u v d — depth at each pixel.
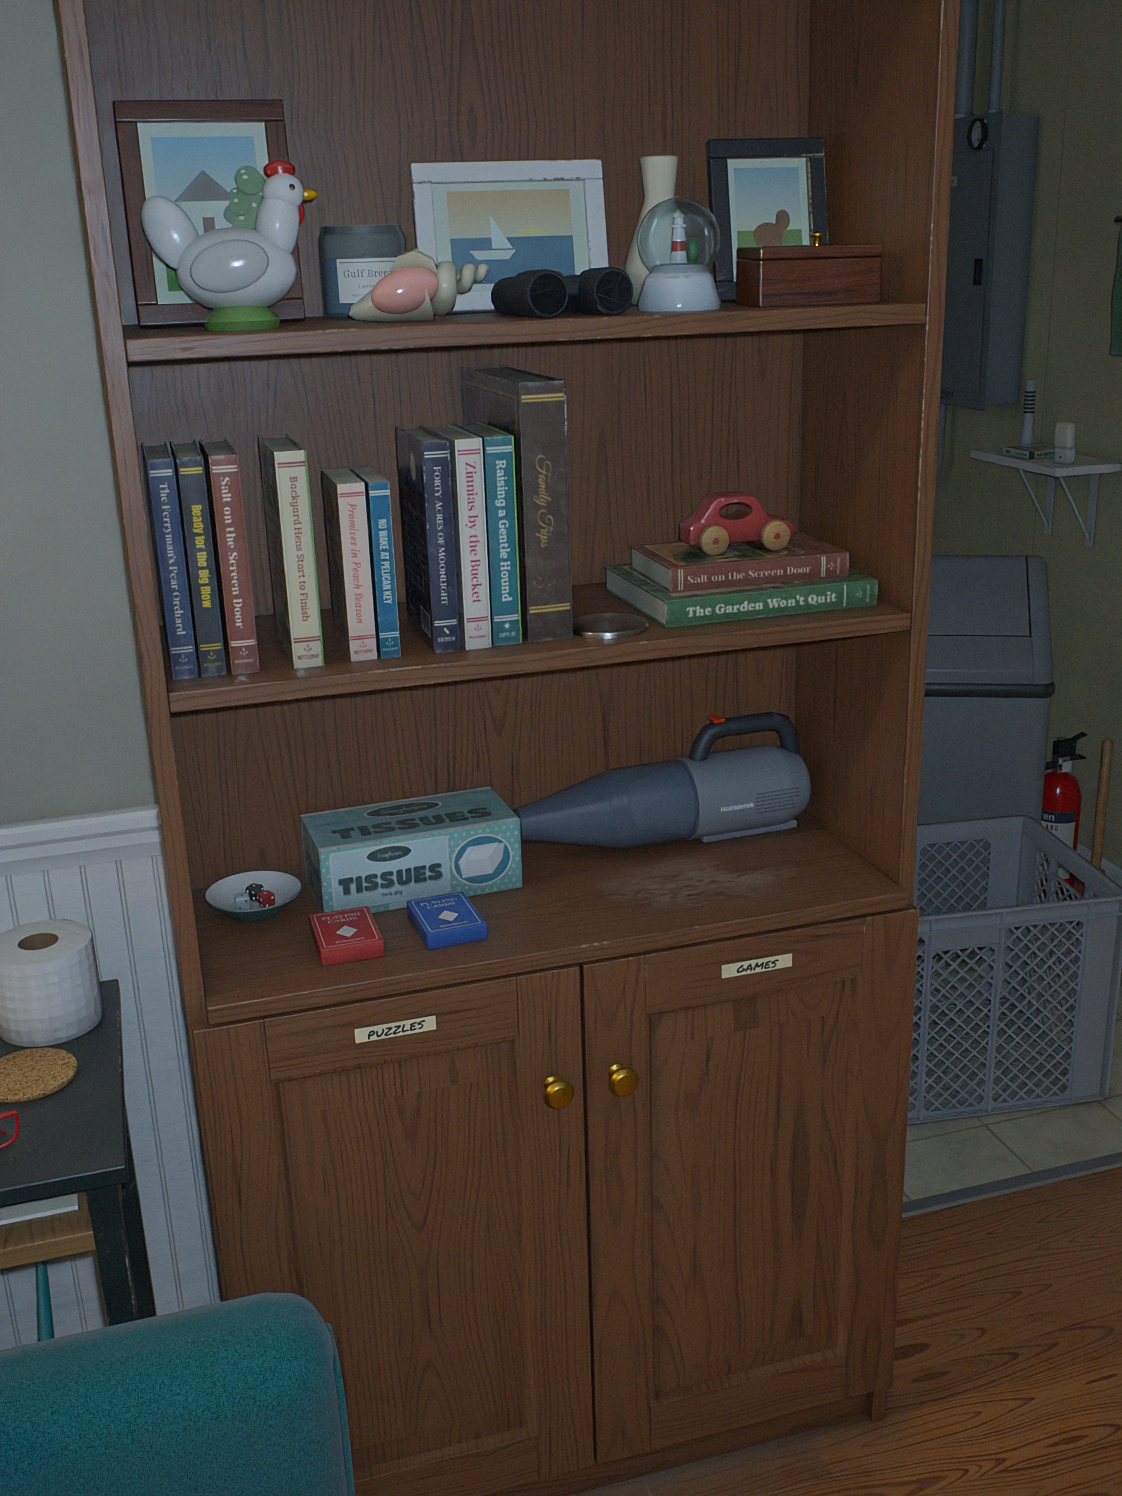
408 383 1.630
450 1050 1.560
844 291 1.492
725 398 1.746
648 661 1.821
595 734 1.830
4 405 1.554
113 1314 1.449
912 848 1.679
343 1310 1.619
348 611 1.446
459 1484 1.742
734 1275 1.771
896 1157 1.788
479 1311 1.674
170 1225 1.904
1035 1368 2.030
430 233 1.514
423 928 1.574
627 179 1.633
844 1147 1.769
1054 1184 2.420
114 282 1.252
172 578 1.387
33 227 1.510
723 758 1.811
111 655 1.666
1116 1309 2.136
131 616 1.659
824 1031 1.699
